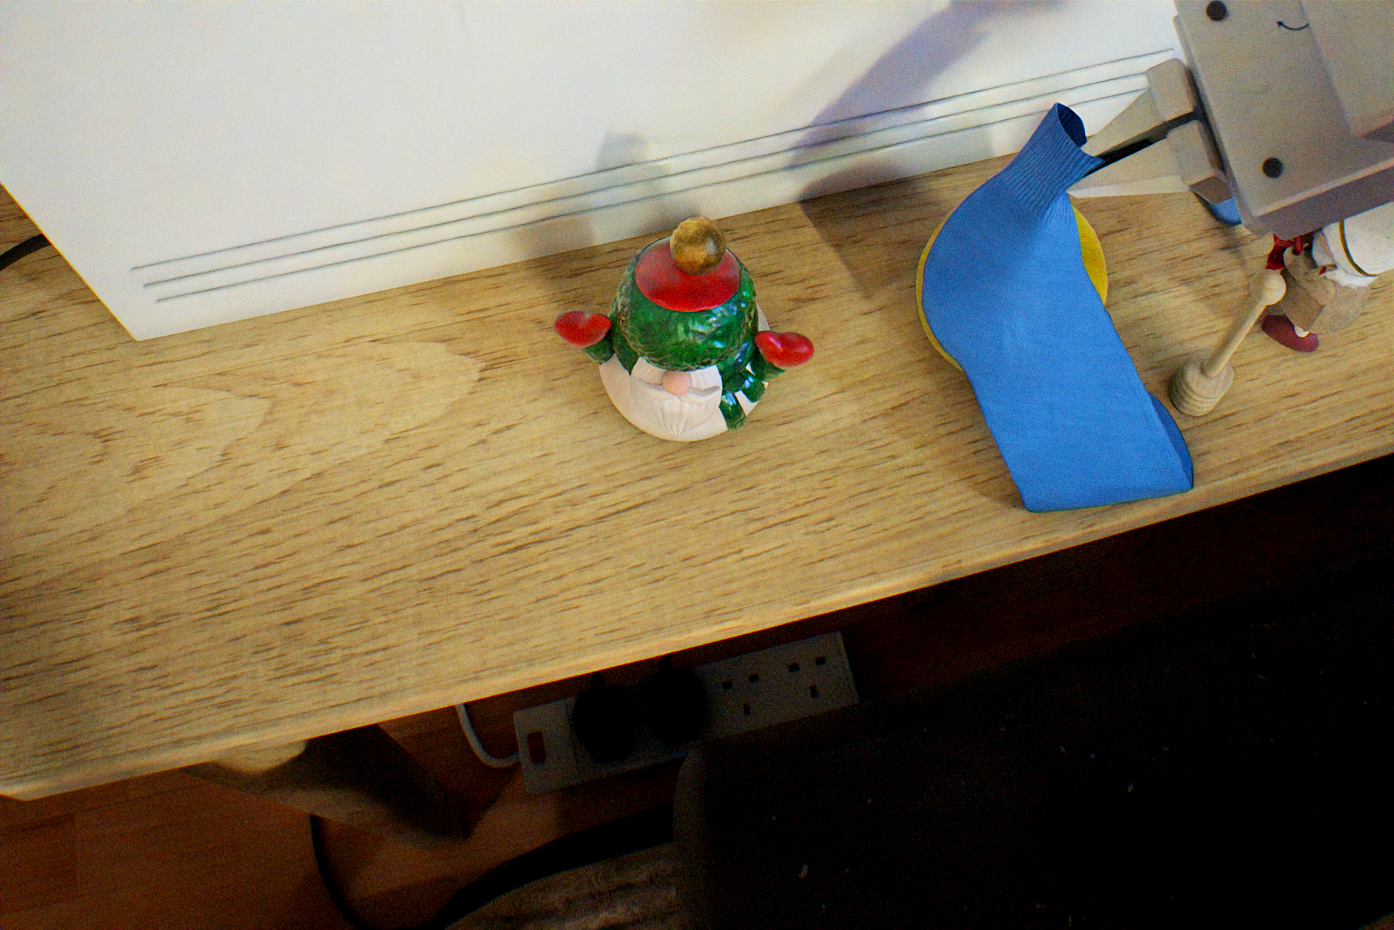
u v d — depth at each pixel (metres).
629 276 0.544
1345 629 0.576
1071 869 0.520
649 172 0.600
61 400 0.596
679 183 0.609
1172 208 0.659
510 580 0.563
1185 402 0.601
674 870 0.576
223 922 1.112
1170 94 0.474
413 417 0.598
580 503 0.581
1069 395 0.557
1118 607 1.267
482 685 0.542
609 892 0.572
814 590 0.565
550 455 0.591
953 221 0.530
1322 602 0.593
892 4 0.543
